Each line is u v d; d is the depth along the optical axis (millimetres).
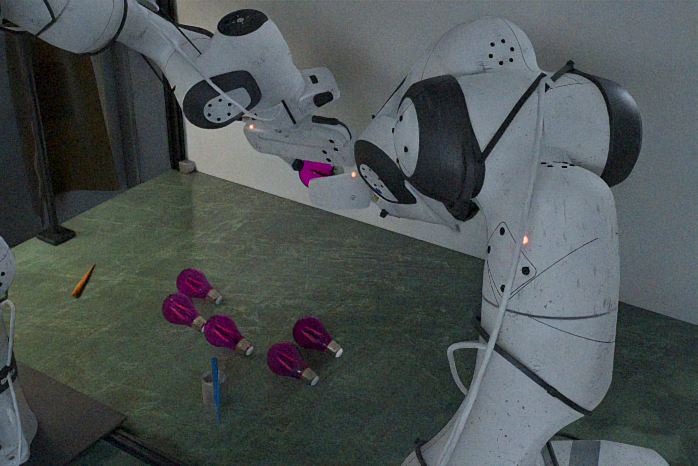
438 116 696
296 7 1841
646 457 743
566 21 1537
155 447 1296
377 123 1116
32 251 1843
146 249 1858
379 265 1814
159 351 1539
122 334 1583
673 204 1568
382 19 1739
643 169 1571
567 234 649
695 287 1610
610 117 725
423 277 1775
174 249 1860
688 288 1618
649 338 1598
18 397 1269
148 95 2762
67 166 2682
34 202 2555
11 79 2395
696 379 1493
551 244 651
